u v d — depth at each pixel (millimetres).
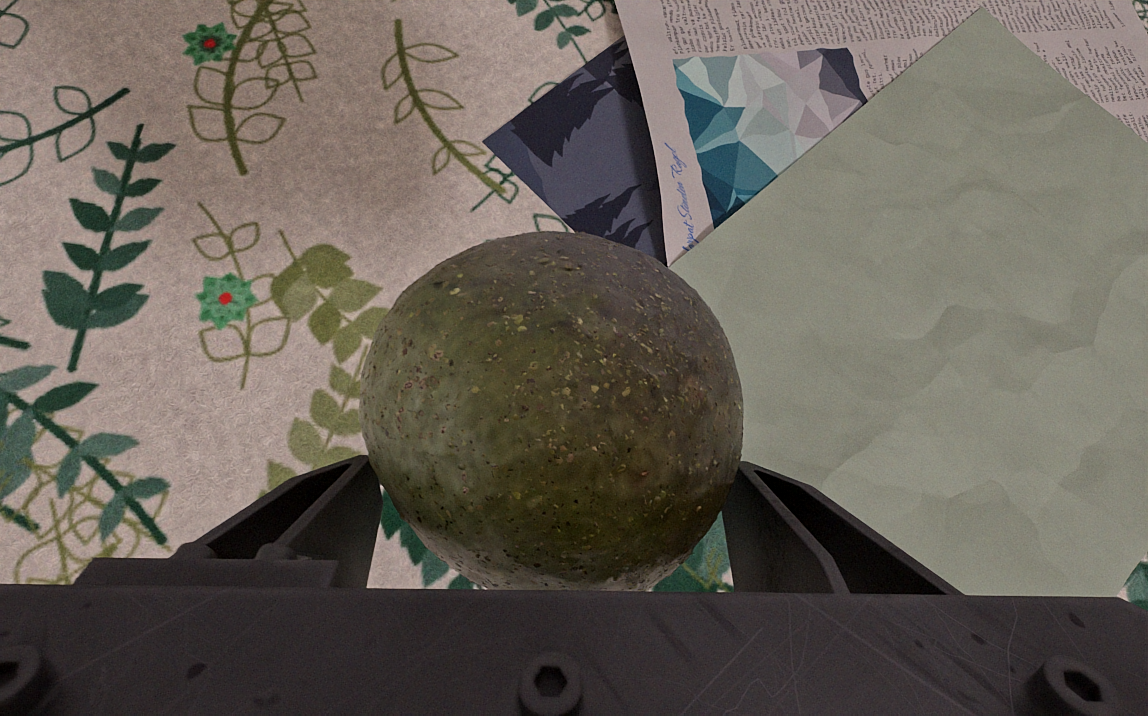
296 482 103
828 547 103
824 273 259
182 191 248
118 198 245
